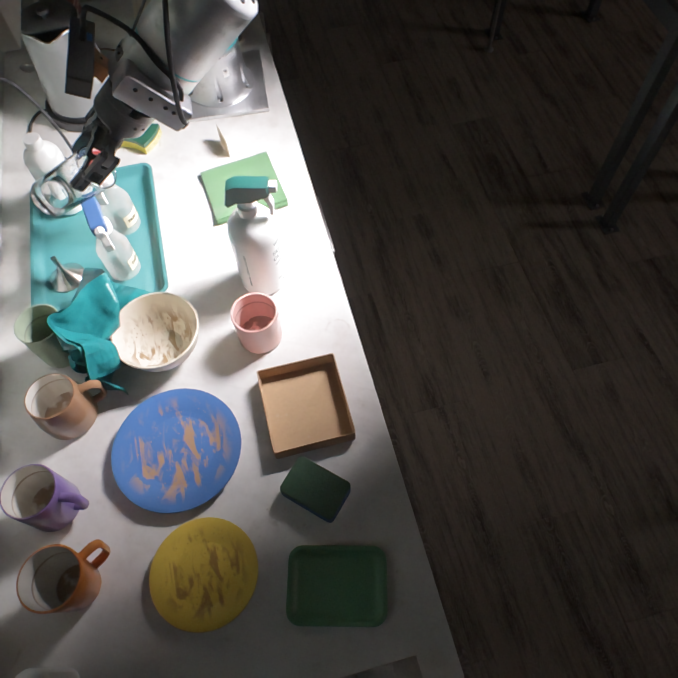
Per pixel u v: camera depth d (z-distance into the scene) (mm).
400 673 830
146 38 717
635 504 1826
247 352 1075
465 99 2681
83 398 972
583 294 2184
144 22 715
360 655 844
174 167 1291
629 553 1760
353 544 915
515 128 2589
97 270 1073
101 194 1071
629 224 2331
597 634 1661
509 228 2334
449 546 1779
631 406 1976
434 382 2031
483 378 2034
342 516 935
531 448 1915
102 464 982
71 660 848
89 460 986
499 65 2784
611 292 2186
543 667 1626
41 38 1281
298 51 2861
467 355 2076
